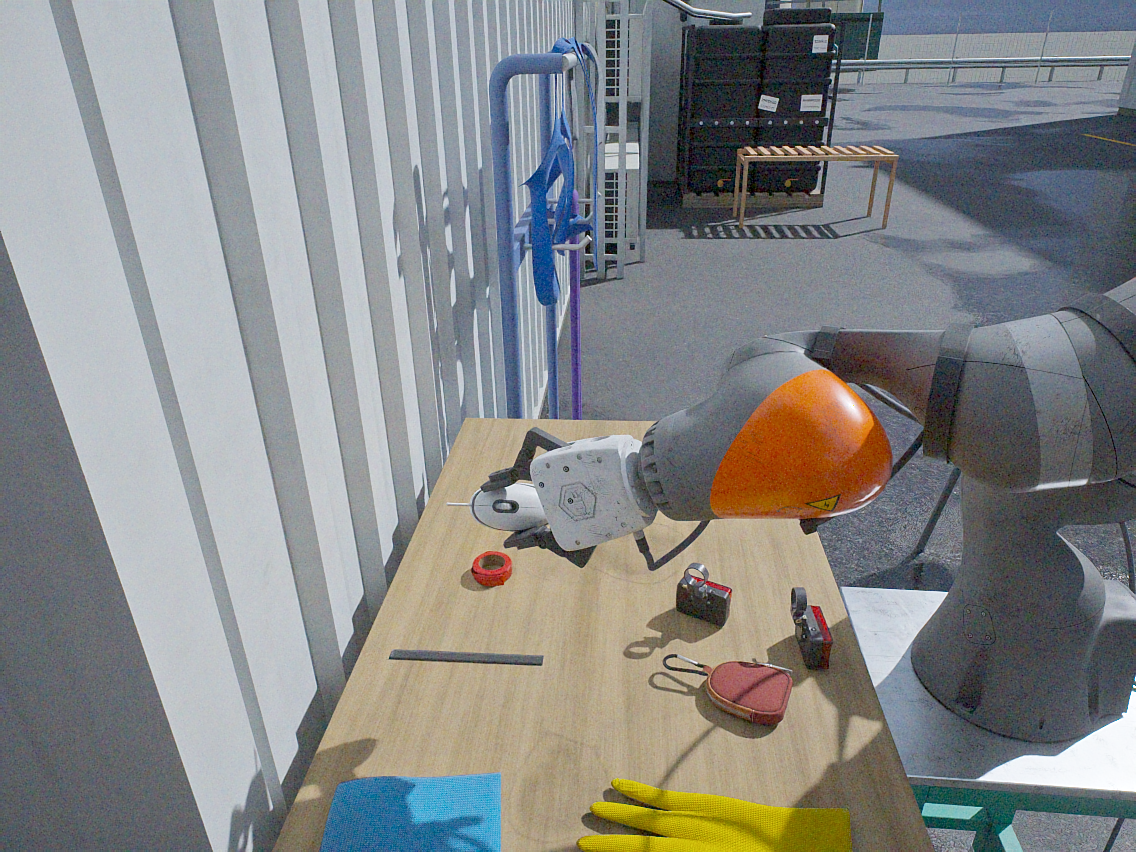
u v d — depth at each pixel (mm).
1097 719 1034
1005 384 565
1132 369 541
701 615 1004
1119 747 1001
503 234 1483
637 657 952
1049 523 925
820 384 628
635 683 913
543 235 1632
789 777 794
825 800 770
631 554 1142
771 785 786
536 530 809
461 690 908
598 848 715
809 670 928
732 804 749
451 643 979
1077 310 583
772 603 1038
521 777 799
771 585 1072
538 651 964
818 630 920
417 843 729
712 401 677
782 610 1025
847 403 615
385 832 734
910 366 633
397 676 929
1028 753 995
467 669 938
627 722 861
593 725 858
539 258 1638
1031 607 969
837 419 606
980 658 1031
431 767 812
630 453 730
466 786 786
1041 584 957
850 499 626
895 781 788
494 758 821
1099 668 1021
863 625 1215
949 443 615
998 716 1018
